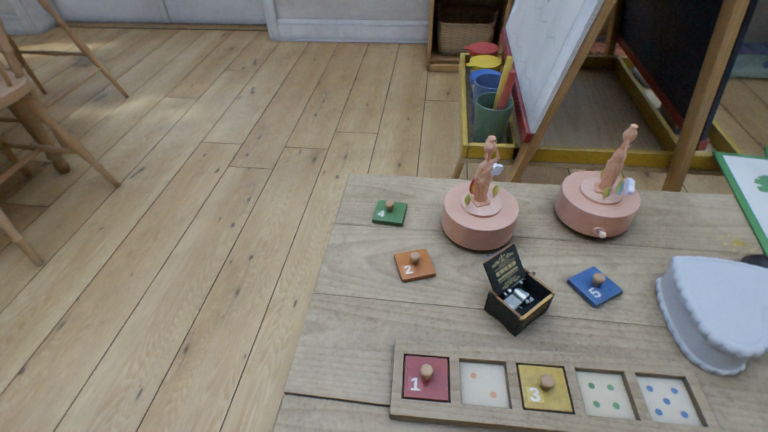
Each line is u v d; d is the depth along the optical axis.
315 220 1.401
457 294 0.560
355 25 2.472
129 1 2.811
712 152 0.768
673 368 0.463
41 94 2.160
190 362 1.042
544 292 0.520
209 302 1.172
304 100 2.019
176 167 1.651
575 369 0.470
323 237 1.341
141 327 1.121
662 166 0.799
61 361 1.057
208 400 0.971
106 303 1.182
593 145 0.865
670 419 0.431
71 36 1.826
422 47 2.441
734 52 0.610
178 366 1.035
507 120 0.817
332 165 1.624
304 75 2.222
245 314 1.139
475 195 0.595
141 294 1.201
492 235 0.579
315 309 0.550
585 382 0.462
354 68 2.263
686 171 0.759
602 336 0.508
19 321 1.149
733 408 0.442
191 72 2.298
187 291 1.203
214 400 0.970
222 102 2.032
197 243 1.342
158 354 1.061
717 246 0.605
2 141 1.482
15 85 1.190
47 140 1.545
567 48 0.661
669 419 0.431
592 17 0.603
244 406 0.957
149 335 1.102
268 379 1.002
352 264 0.604
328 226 1.378
